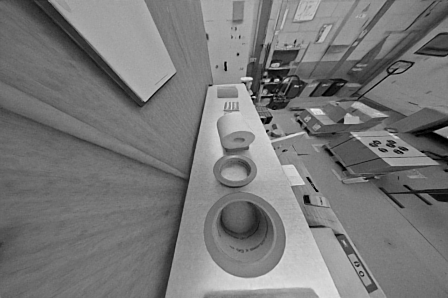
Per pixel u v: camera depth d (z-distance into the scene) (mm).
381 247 1083
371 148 1317
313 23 2159
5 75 61
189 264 168
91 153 96
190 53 425
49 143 74
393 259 1026
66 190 80
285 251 174
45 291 69
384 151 1277
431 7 1977
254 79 3149
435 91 2195
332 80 3056
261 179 259
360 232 1166
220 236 137
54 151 76
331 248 459
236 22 1808
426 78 2282
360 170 1422
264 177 262
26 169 65
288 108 2990
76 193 85
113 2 113
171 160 230
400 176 1577
